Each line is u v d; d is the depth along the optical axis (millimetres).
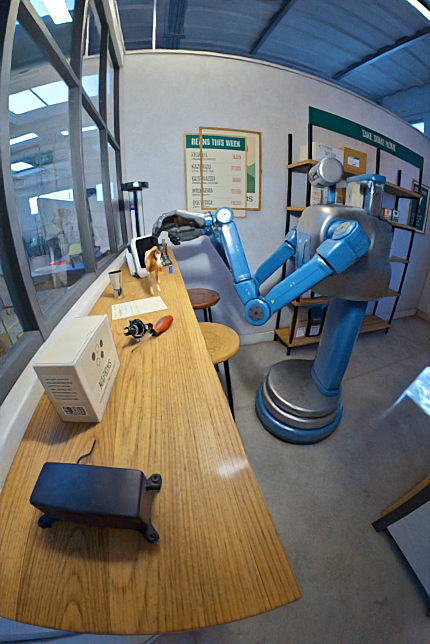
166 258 1034
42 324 376
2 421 206
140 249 834
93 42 1296
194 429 257
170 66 1004
